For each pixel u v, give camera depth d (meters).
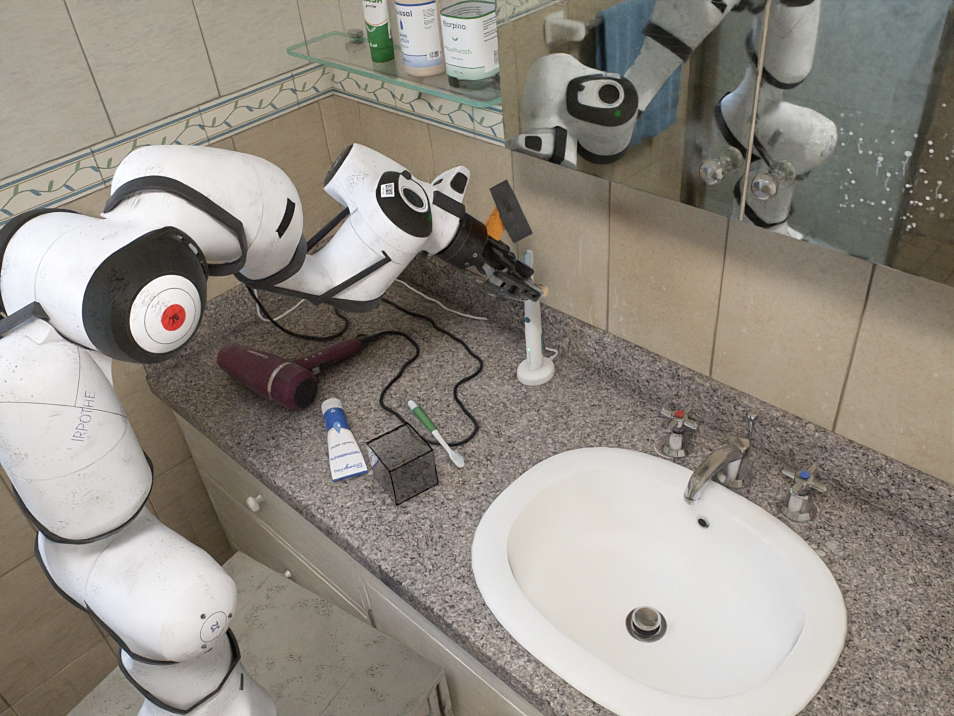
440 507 1.248
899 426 1.107
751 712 0.947
